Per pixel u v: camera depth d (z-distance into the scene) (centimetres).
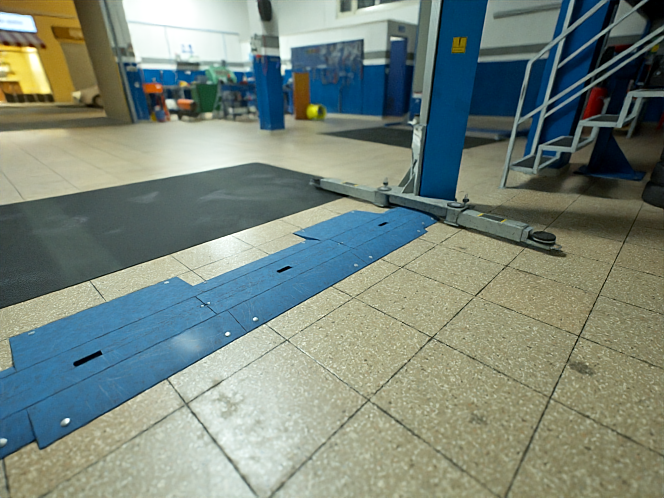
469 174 370.2
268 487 83.6
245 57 1290.6
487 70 897.9
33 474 87.6
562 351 125.1
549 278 171.6
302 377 114.4
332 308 149.5
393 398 106.5
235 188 325.2
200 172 386.1
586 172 365.7
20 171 393.0
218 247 207.2
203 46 1198.1
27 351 123.6
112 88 964.8
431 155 240.9
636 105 295.4
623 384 111.7
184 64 1171.2
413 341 130.0
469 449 91.9
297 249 196.2
